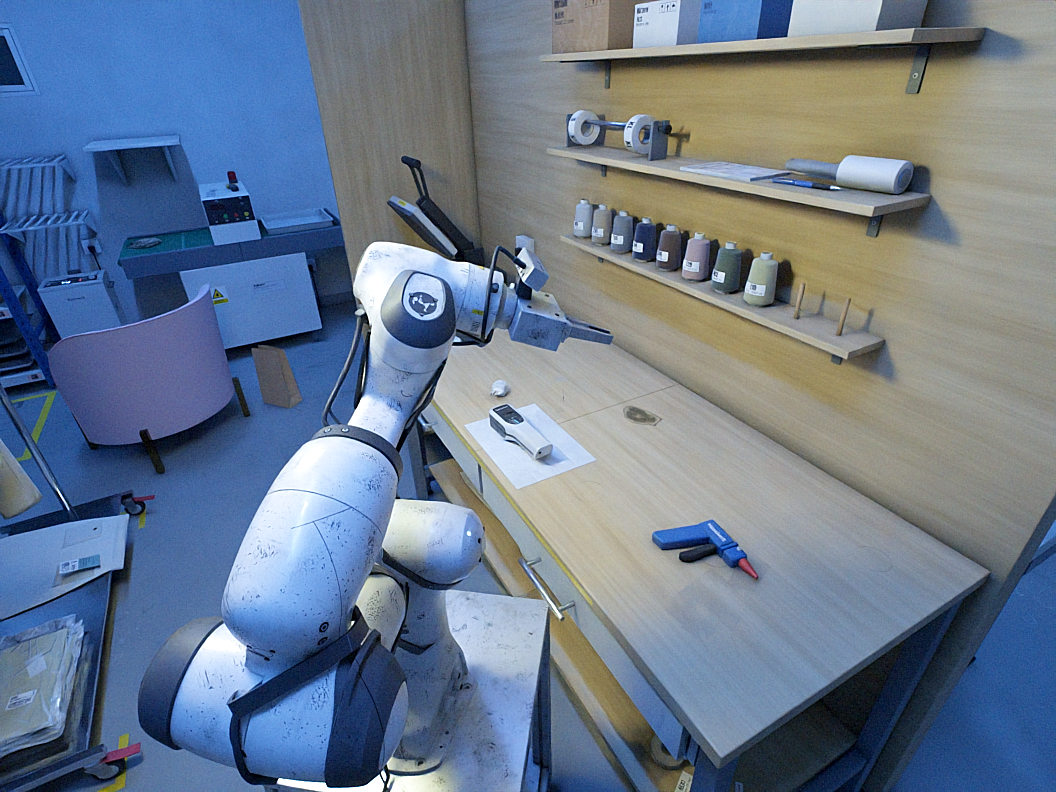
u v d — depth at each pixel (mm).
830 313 1140
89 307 3487
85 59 3233
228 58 3534
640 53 1181
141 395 2478
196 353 2603
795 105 1088
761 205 1216
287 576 421
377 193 2315
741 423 1416
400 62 2145
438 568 747
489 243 2533
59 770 1404
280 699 434
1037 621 1805
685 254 1459
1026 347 864
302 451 500
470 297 700
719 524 1111
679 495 1190
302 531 440
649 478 1242
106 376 2381
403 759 851
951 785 1411
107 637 1877
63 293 3395
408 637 831
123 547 2065
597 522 1128
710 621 920
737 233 1293
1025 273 841
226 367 2869
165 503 2463
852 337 1065
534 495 1206
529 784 1311
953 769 1442
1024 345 866
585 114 1541
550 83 1788
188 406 2635
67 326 3477
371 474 494
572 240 1726
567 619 1606
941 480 1032
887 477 1125
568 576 1043
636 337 1743
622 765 1269
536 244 2150
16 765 1416
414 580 759
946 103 871
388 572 683
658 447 1340
